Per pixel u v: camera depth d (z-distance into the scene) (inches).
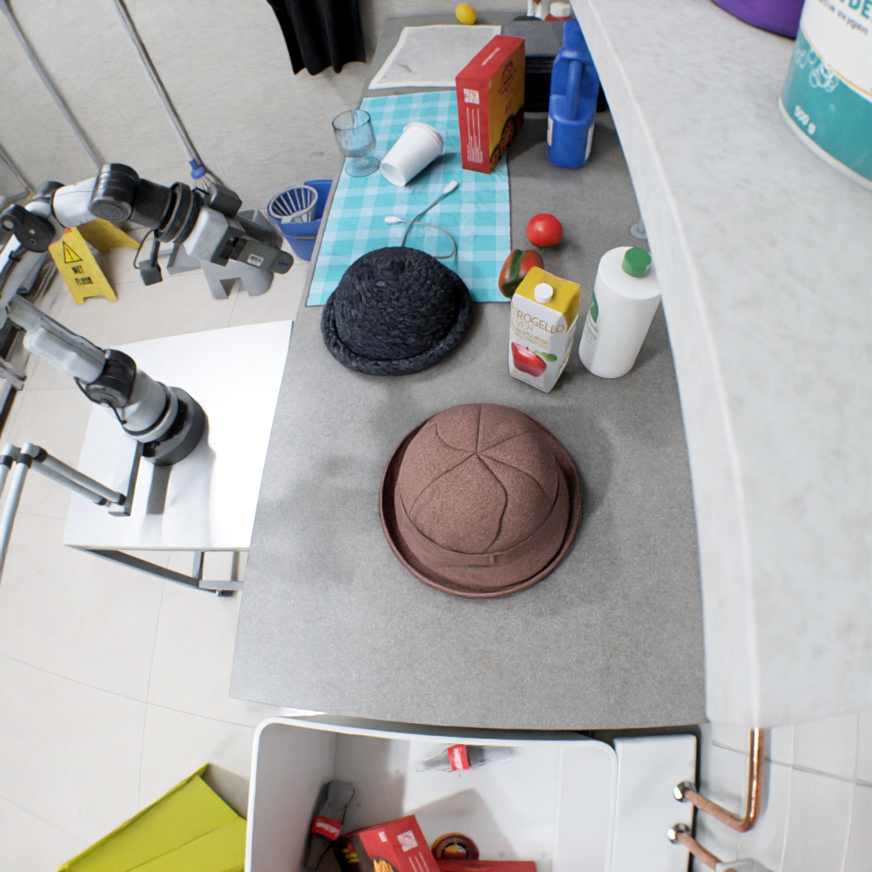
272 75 62.31
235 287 83.58
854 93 5.10
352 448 29.20
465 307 30.98
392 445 29.02
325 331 31.50
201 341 41.75
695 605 23.58
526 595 24.87
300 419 30.34
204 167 77.78
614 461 27.26
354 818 31.99
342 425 29.87
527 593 24.91
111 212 17.32
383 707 23.25
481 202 36.52
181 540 34.41
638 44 8.27
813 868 10.40
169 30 53.63
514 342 26.36
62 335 26.43
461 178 37.95
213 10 51.77
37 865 45.61
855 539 4.15
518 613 24.55
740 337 5.22
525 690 22.95
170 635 60.09
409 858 24.85
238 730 54.51
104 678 58.07
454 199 36.94
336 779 33.36
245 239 20.99
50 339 25.61
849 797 10.17
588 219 34.91
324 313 32.09
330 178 80.72
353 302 28.43
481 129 34.13
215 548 34.20
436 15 53.53
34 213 16.65
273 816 24.66
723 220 5.99
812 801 11.97
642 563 24.83
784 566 4.17
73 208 16.98
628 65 7.87
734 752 18.53
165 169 77.56
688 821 20.25
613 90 8.51
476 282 33.24
